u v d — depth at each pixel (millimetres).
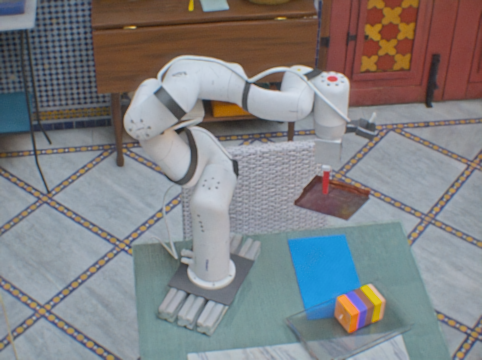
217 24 3571
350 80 4274
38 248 3623
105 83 3668
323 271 2516
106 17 3557
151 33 3548
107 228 3721
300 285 2475
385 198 3892
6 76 3980
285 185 2815
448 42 4205
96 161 4047
